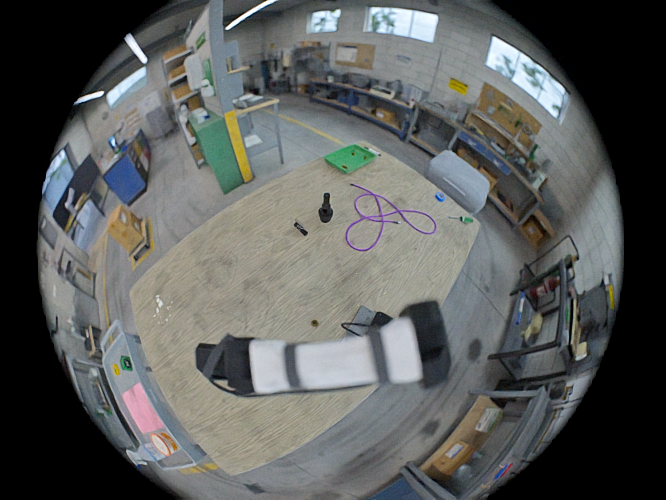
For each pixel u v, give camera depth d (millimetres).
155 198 1905
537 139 1122
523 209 2040
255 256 683
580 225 697
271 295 613
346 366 150
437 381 117
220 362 206
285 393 171
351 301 621
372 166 1019
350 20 1712
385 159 1076
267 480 509
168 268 618
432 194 942
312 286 640
